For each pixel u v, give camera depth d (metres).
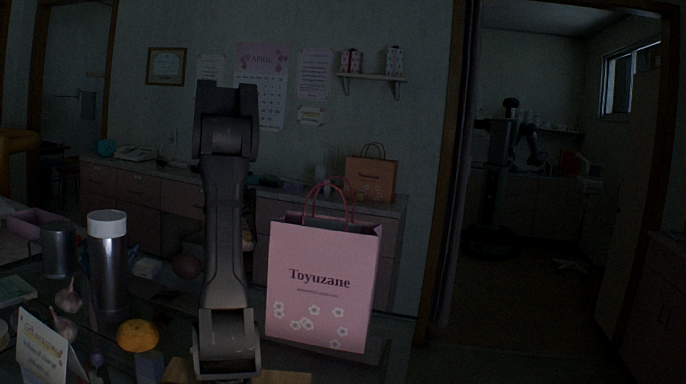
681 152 1.760
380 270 1.812
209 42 2.471
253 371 0.440
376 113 2.210
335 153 2.257
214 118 0.536
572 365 1.916
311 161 2.321
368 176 1.951
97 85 4.979
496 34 4.691
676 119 1.763
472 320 2.507
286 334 0.670
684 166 1.757
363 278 0.639
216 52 2.459
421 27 2.123
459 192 2.281
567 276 3.302
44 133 4.204
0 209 0.894
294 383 0.535
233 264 0.475
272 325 0.674
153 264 0.845
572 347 2.110
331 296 0.651
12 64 3.006
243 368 0.449
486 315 2.579
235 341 0.437
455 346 2.175
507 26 4.521
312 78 2.296
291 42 2.323
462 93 2.299
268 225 1.951
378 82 2.200
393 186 1.970
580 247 3.926
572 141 4.472
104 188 2.246
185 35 2.519
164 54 2.568
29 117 3.005
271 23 2.352
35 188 3.102
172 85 2.541
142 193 2.145
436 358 2.050
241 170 0.521
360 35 2.214
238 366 0.452
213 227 0.483
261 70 2.379
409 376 1.876
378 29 2.186
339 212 1.852
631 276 1.920
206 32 2.474
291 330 0.668
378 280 1.816
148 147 2.636
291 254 0.659
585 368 1.872
